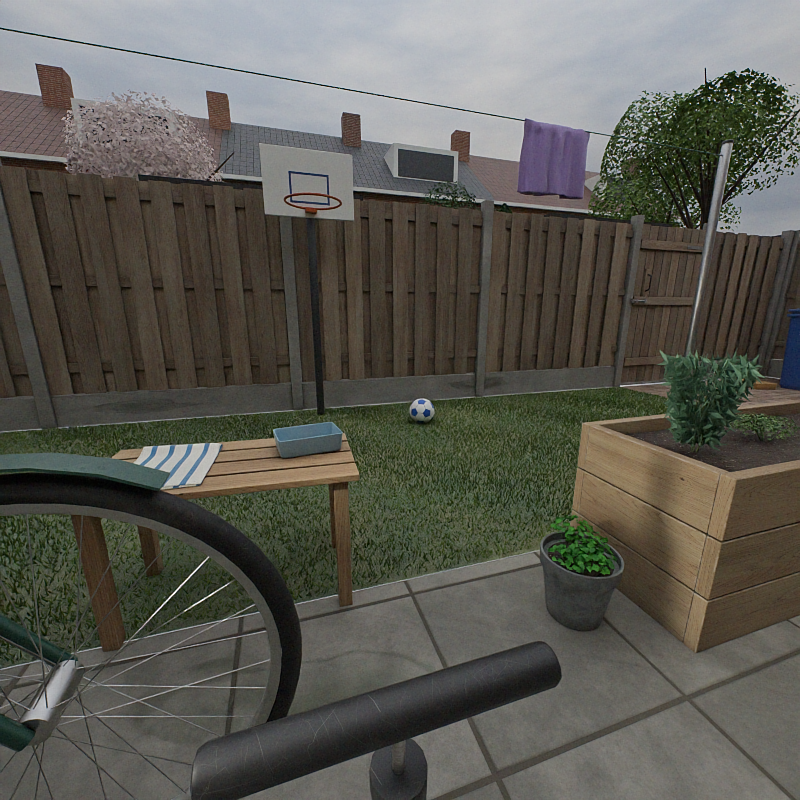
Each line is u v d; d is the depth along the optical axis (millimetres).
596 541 1152
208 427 2909
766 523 951
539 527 1570
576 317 4113
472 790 711
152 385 3027
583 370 4319
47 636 1042
